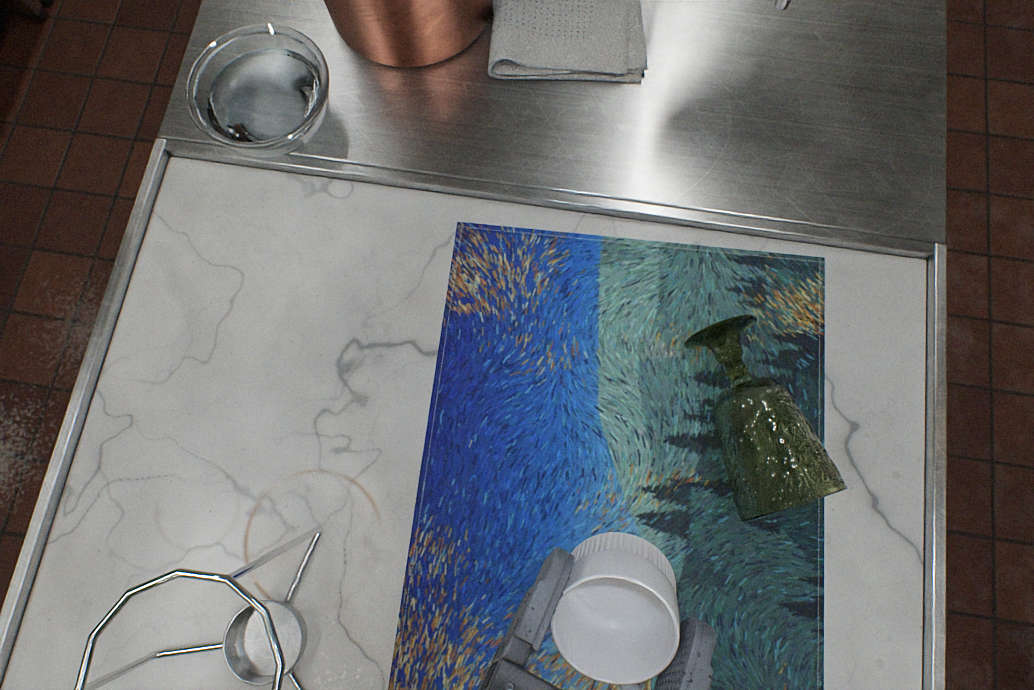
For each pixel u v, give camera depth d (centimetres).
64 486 59.6
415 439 59.9
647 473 58.5
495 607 56.0
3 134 170.3
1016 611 137.5
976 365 150.5
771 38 68.2
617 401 60.2
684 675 31.6
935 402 58.7
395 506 58.5
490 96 67.2
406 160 65.6
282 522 58.3
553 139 65.8
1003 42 171.3
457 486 58.6
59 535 58.4
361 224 65.3
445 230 64.9
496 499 58.2
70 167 167.5
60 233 163.1
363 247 64.6
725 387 60.3
